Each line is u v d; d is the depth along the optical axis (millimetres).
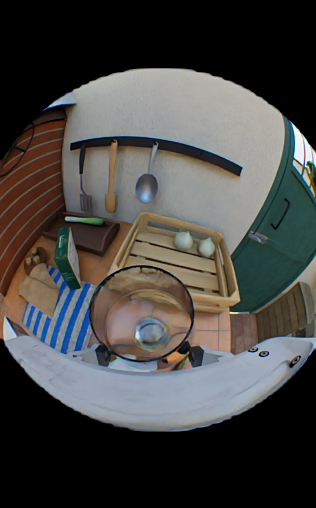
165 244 508
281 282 782
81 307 280
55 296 260
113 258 426
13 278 225
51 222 467
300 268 623
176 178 425
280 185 318
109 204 467
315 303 688
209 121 240
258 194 387
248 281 811
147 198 451
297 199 322
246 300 1030
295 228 432
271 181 325
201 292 386
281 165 250
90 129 278
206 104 181
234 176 370
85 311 277
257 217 458
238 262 692
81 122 237
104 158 384
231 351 904
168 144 315
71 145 299
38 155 197
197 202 478
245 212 460
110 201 457
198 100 173
